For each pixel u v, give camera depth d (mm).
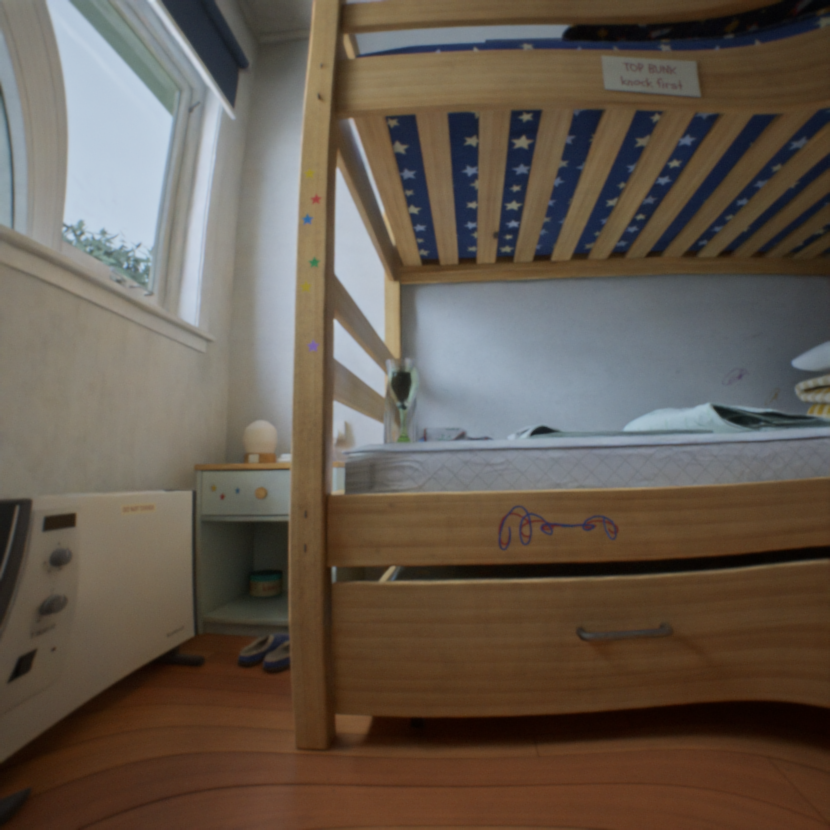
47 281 1022
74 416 1102
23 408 965
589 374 1873
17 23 1160
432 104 972
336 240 1989
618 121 1096
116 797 728
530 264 1865
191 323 1686
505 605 825
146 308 1372
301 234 923
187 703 946
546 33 2107
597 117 1108
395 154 1239
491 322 1916
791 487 838
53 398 1039
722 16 1008
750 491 841
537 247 1789
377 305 1943
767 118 1081
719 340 1874
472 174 1334
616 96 962
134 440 1337
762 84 958
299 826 621
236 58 1831
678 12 991
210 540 1496
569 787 675
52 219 1127
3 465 926
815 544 822
